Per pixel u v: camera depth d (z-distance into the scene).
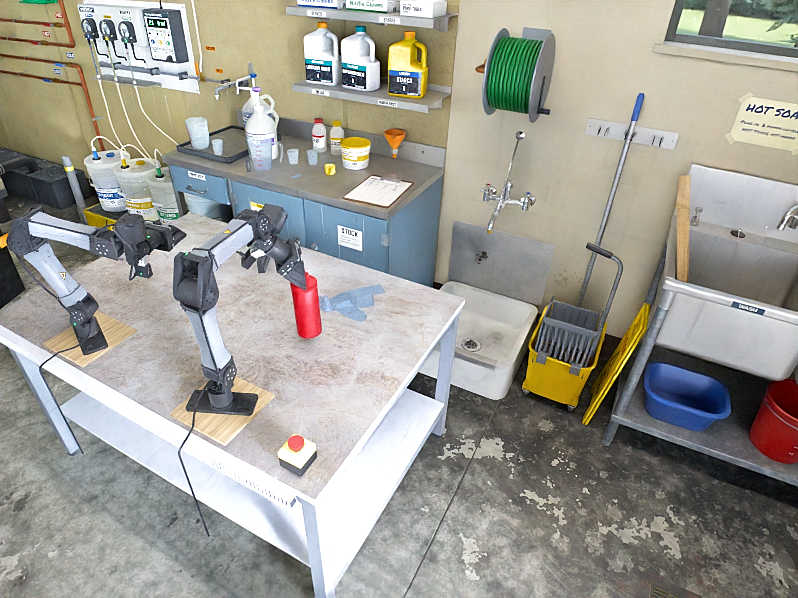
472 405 2.449
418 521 1.949
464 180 2.599
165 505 1.966
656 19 1.875
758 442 1.995
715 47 1.920
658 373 2.236
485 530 1.925
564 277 2.615
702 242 2.074
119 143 3.736
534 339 2.385
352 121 2.720
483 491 2.064
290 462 1.225
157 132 3.479
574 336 2.342
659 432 2.080
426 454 2.208
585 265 2.527
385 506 1.801
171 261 2.030
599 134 2.178
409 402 2.139
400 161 2.648
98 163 3.511
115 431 1.963
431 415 2.084
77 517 1.907
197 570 1.765
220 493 1.760
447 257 2.894
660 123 2.051
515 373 2.600
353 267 2.030
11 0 3.491
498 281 2.803
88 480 2.042
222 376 1.326
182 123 3.322
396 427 2.027
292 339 1.659
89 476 2.057
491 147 2.442
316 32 2.349
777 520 1.971
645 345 1.915
